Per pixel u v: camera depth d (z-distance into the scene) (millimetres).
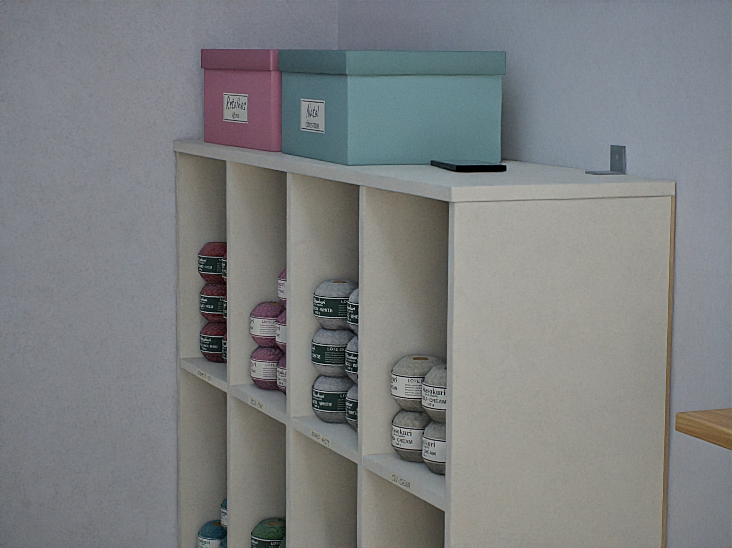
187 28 3412
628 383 2458
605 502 2466
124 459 3464
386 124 2731
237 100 3190
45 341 3377
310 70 2851
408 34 3228
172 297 3463
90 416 3427
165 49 3400
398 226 2623
